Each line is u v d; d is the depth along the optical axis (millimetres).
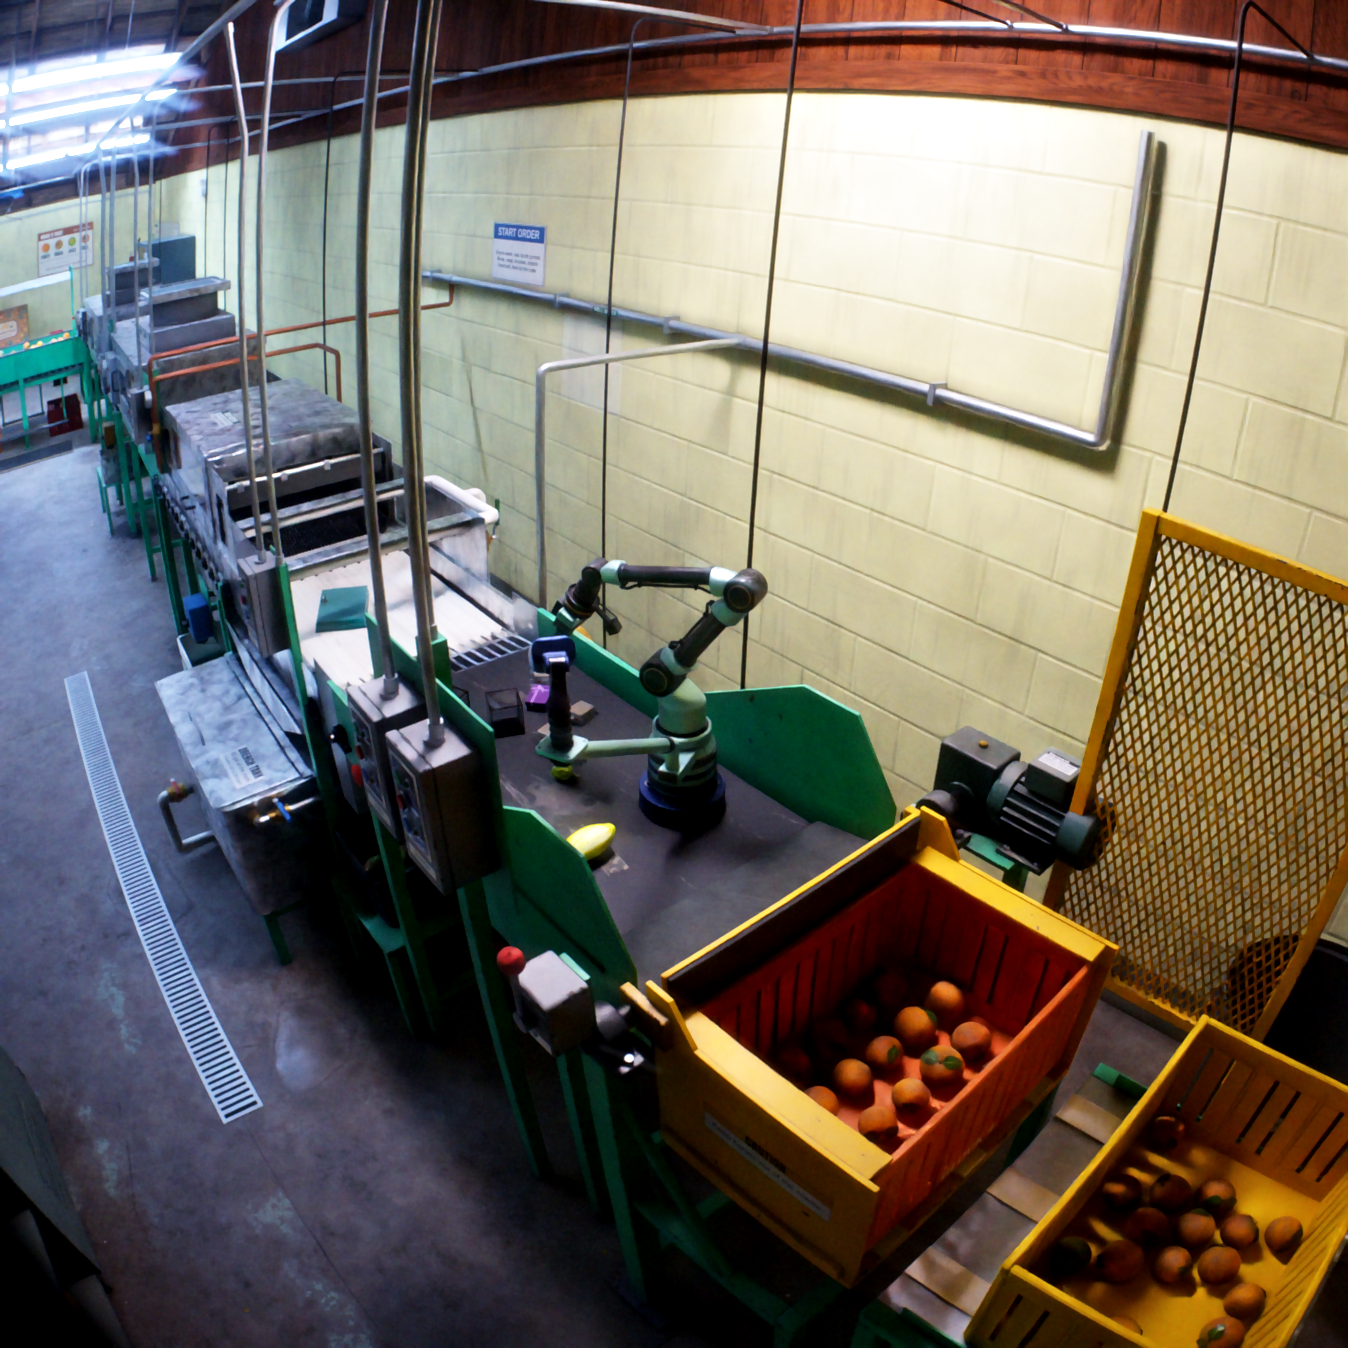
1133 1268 1195
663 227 3055
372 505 1195
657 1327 1626
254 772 2211
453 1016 2371
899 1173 1195
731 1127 1268
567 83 3161
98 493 5462
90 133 7597
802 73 2480
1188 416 2108
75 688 3346
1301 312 1858
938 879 1724
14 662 3404
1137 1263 1199
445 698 1283
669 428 3304
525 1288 1657
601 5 2036
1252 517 2073
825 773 1870
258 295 1698
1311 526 1984
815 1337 1667
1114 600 2373
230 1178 1665
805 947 1536
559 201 3398
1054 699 2573
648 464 3435
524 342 3789
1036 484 2428
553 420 3780
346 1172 1811
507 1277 1673
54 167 7892
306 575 2245
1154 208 2001
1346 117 1623
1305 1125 1330
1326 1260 972
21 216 8125
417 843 1268
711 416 3146
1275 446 1990
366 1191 1779
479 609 2692
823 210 2609
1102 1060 2515
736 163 2767
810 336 2775
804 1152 1155
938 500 2644
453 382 4301
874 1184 1088
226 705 2456
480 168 3724
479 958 1582
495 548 4401
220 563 2718
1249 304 1930
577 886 1364
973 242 2336
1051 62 2071
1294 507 1999
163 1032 1992
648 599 3657
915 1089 1516
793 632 3170
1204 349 2033
